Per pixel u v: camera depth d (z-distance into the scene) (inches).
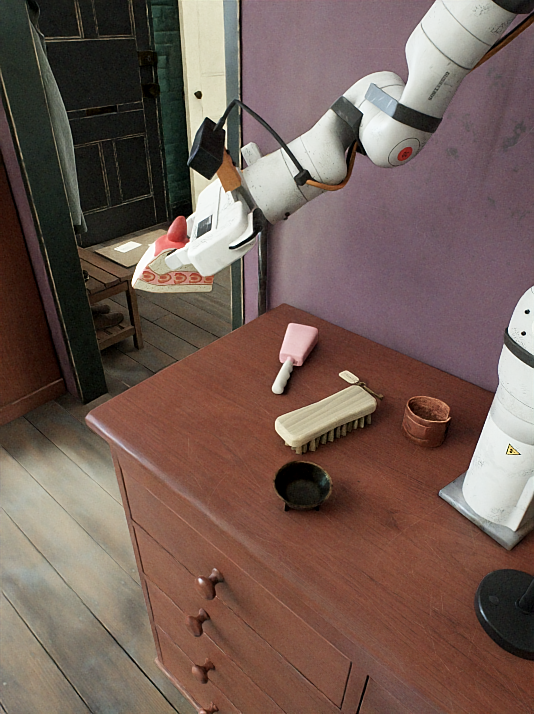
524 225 29.72
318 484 27.13
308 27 33.27
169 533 34.26
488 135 28.93
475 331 34.69
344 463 29.65
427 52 19.33
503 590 22.63
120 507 73.70
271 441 31.03
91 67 129.58
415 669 20.61
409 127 20.98
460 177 30.96
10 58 61.50
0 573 64.95
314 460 29.81
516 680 20.27
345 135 23.57
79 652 57.30
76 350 85.80
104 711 52.61
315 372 36.89
